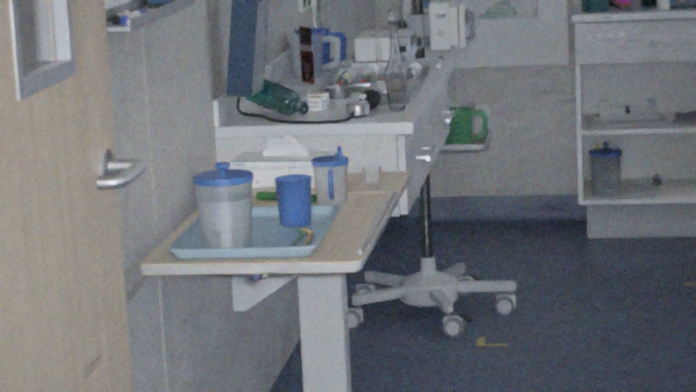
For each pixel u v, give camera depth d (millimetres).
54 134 2431
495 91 7043
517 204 7116
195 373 3883
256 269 3164
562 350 5309
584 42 6541
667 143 6978
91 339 2586
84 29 2581
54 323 2416
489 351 5335
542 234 6857
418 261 6514
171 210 3698
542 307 5802
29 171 2323
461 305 5874
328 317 3955
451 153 7115
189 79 3880
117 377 2718
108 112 2697
